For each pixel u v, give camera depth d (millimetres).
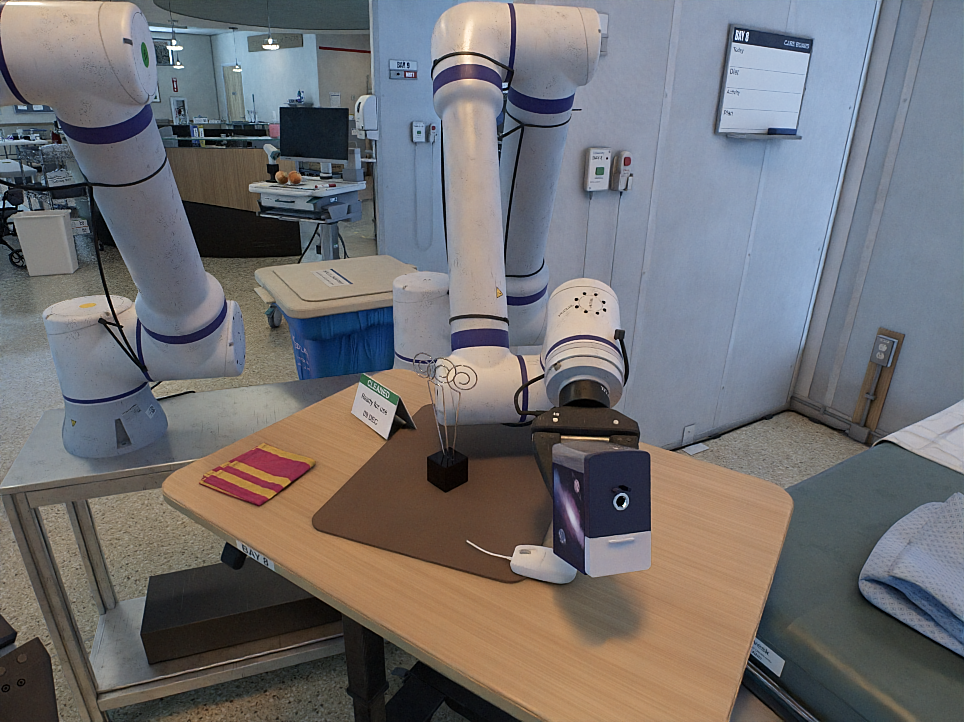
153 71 787
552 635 614
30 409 2839
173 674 1383
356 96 11961
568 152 1860
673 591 675
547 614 640
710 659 590
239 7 6712
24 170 5946
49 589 1181
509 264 1275
